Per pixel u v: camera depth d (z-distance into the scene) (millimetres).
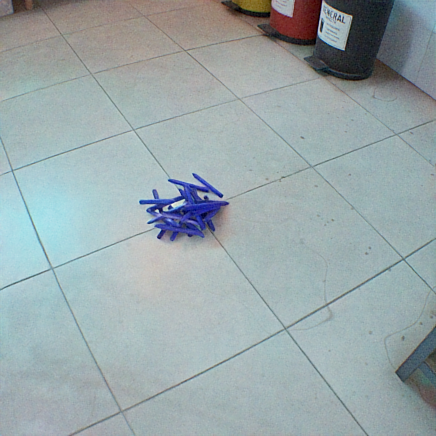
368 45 1678
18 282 1077
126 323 1027
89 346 981
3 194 1262
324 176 1395
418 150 1526
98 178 1326
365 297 1112
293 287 1121
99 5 2157
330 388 952
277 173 1388
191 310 1062
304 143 1494
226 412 904
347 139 1529
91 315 1033
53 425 854
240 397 928
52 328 1001
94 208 1249
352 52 1700
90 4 2165
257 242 1207
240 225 1242
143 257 1152
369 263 1184
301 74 1793
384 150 1507
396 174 1429
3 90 1614
